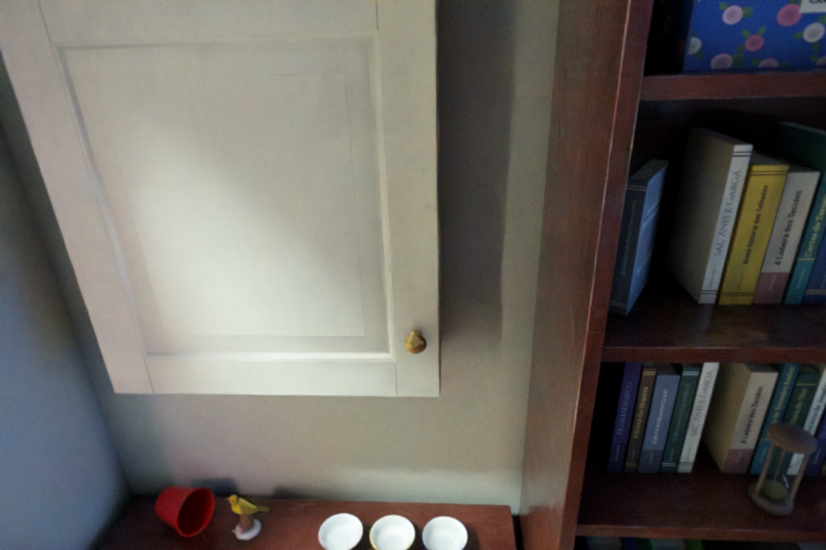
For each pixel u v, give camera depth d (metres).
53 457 0.989
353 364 0.832
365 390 0.852
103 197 0.743
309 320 0.804
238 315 0.808
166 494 1.097
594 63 0.560
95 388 1.105
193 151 0.702
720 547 1.000
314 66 0.649
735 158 0.618
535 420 0.936
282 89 0.661
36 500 0.948
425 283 0.763
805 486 0.788
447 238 0.912
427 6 0.610
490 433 1.090
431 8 0.611
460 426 1.087
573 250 0.654
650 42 0.595
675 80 0.487
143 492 1.230
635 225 0.627
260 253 0.760
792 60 0.516
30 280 0.935
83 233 0.763
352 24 0.623
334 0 0.614
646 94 0.493
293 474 1.175
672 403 0.762
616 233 0.545
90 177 0.726
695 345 0.610
